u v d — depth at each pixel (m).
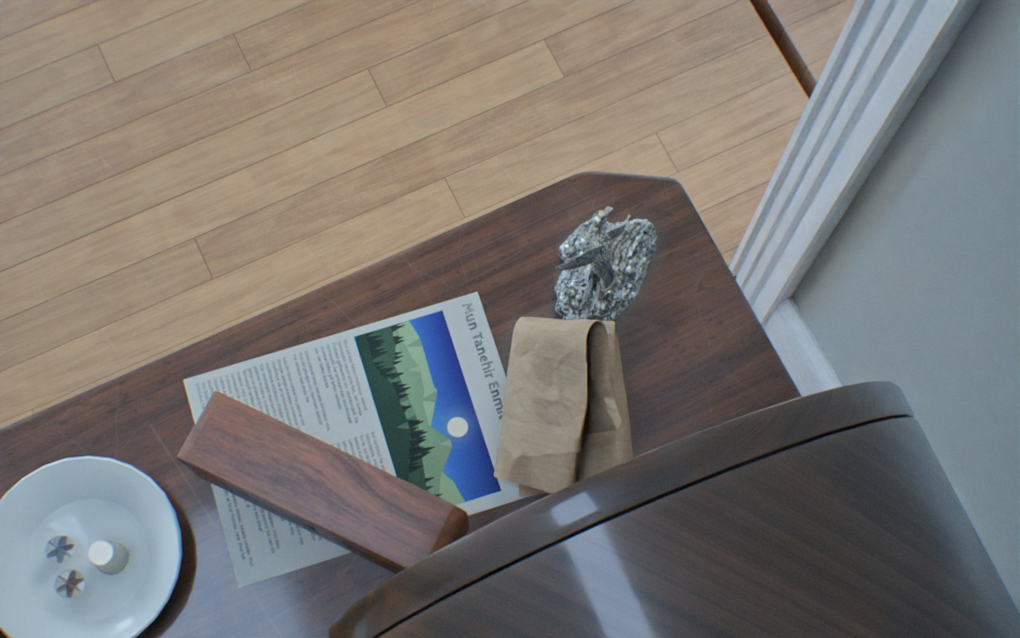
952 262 1.137
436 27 1.747
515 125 1.709
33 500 0.789
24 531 0.789
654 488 0.428
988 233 1.061
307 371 0.825
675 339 0.831
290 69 1.730
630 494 0.428
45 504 0.793
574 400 0.783
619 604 0.420
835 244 1.347
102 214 1.674
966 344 1.178
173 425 0.816
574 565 0.426
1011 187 1.002
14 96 1.719
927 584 0.441
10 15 1.751
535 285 0.841
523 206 0.856
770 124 1.709
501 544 0.434
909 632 0.428
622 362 0.827
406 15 1.752
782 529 0.428
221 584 0.789
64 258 1.658
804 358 1.532
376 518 0.728
